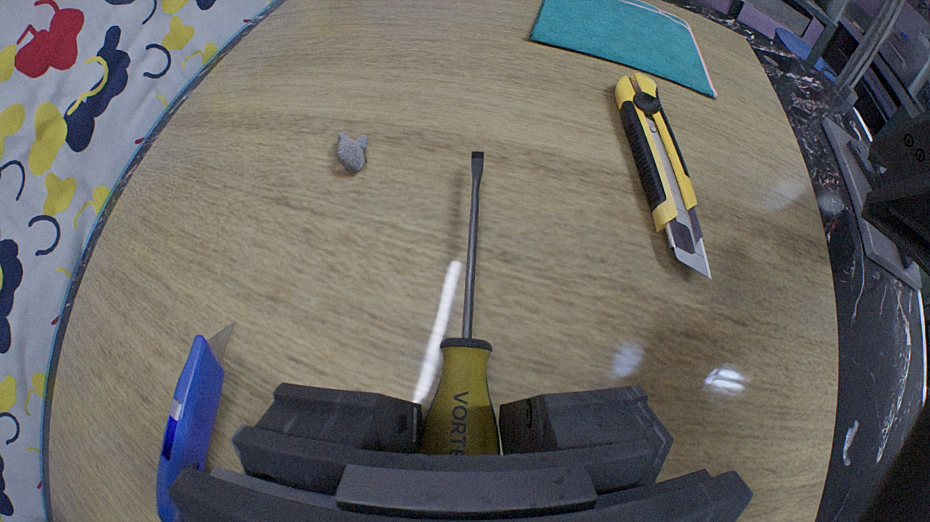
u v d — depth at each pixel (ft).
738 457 0.457
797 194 0.717
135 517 0.375
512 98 0.845
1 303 0.298
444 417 0.442
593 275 0.636
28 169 0.387
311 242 0.682
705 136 0.797
